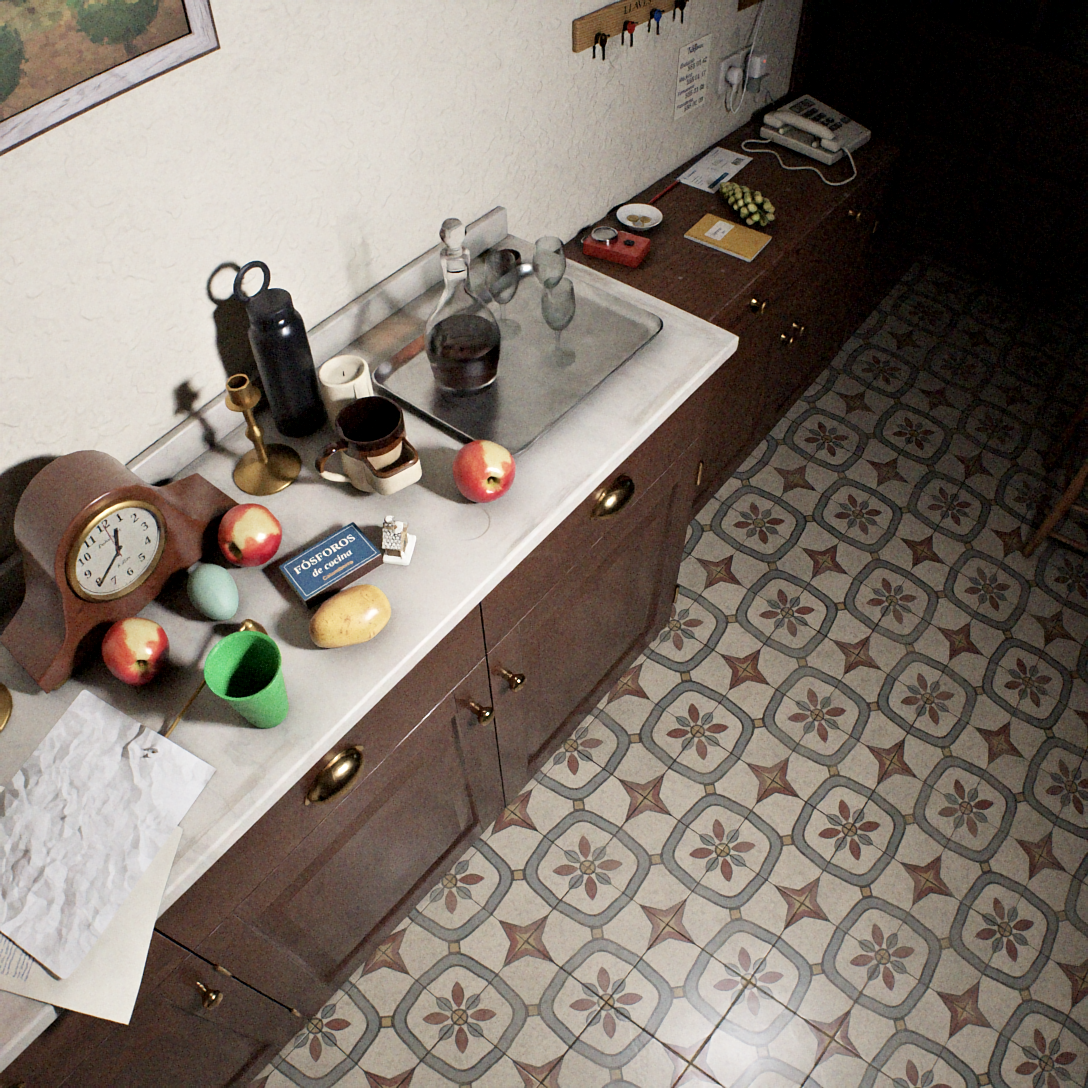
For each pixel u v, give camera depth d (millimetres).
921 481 2393
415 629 1047
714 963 1645
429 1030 1576
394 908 1563
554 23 1338
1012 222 2772
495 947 1676
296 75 1022
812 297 2079
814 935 1669
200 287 1092
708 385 1428
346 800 1144
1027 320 2848
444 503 1162
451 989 1625
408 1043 1560
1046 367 2697
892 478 2400
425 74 1191
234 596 1035
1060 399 2603
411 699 1144
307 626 1051
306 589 1056
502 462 1112
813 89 3307
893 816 1816
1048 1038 1508
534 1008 1601
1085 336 2803
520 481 1183
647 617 1871
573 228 1723
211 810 910
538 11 1293
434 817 1455
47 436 1014
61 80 788
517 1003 1608
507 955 1666
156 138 920
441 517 1148
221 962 1088
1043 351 2747
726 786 1875
